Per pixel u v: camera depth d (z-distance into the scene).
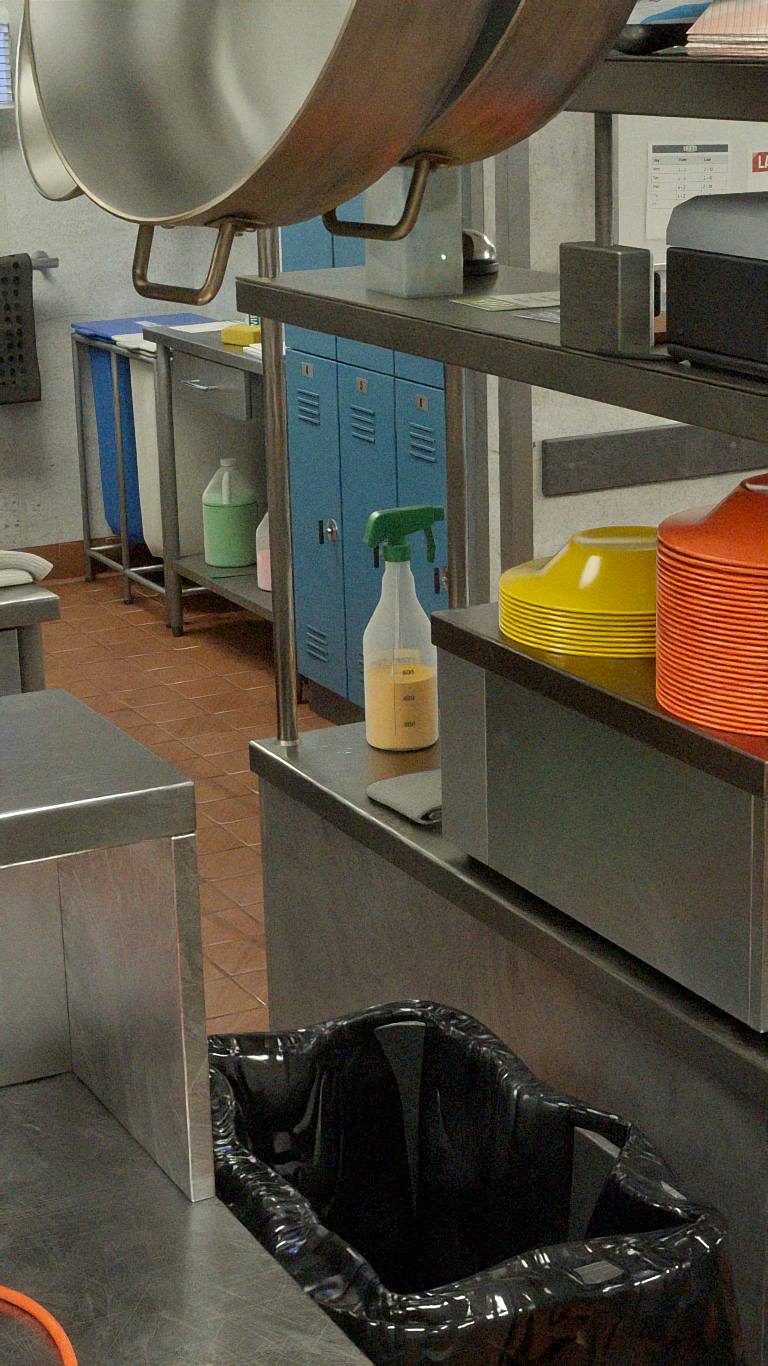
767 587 1.971
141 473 7.117
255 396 6.174
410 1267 2.329
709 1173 2.109
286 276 2.741
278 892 2.922
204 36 1.754
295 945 2.898
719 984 2.069
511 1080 2.130
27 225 7.306
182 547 7.049
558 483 4.975
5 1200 1.778
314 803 2.755
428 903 2.545
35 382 7.277
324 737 2.916
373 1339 1.752
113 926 1.834
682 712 2.068
